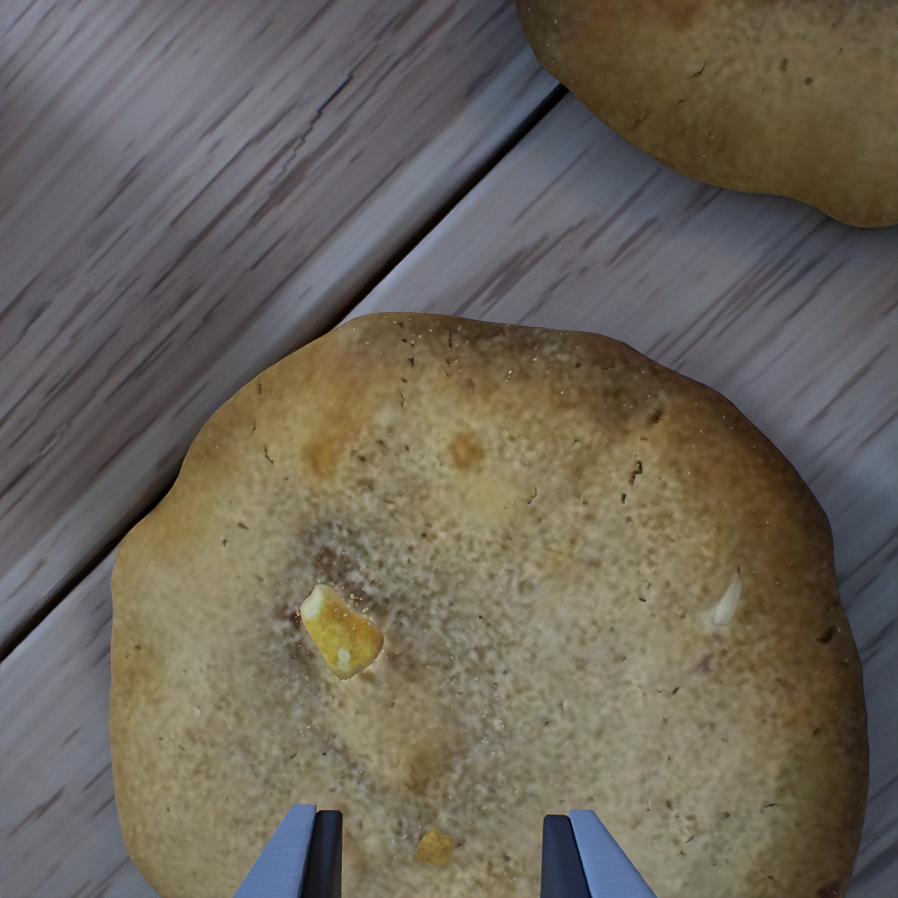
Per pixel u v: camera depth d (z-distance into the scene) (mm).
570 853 91
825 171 136
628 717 136
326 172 156
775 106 135
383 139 155
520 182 151
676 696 136
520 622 138
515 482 138
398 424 142
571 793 138
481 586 139
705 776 135
